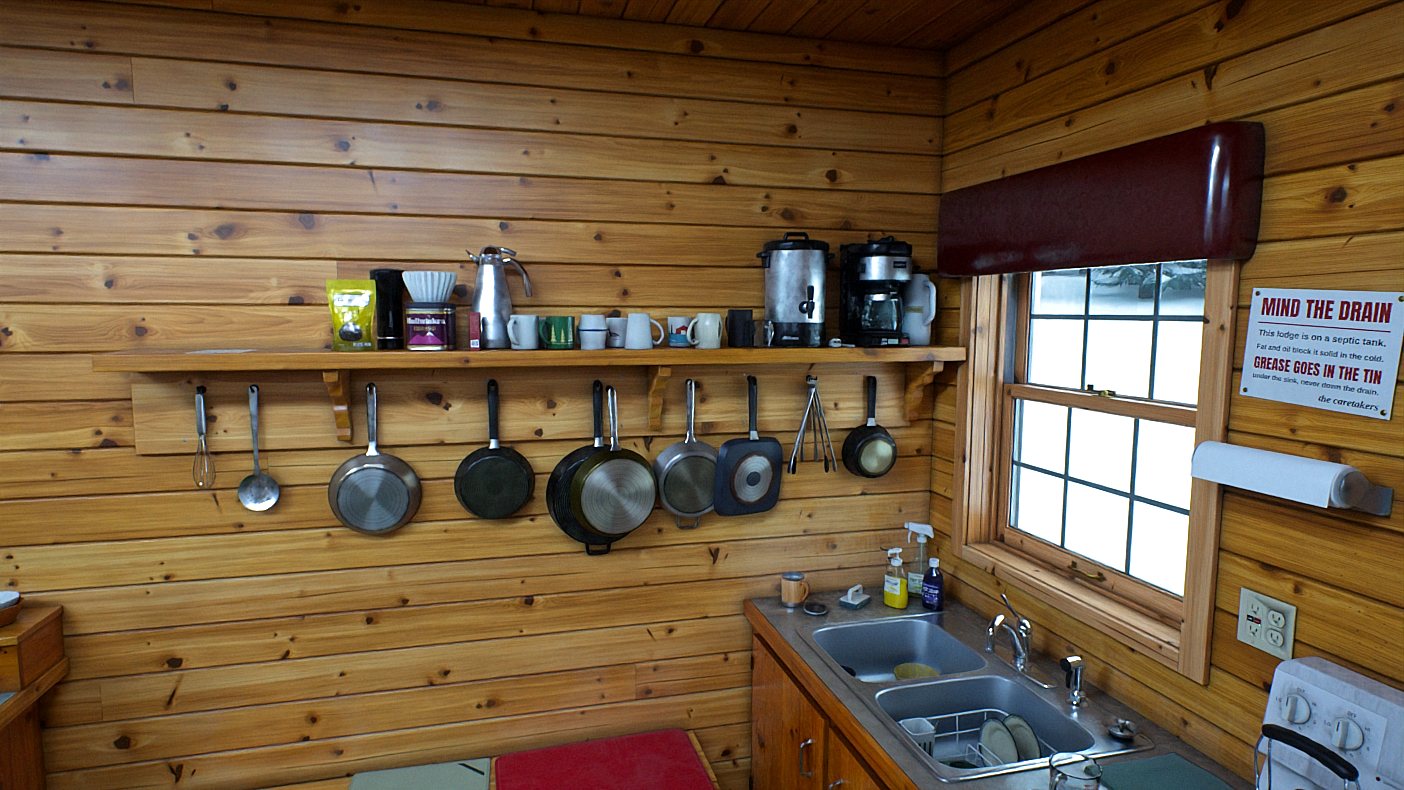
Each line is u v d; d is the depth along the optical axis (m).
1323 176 1.463
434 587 2.397
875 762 1.750
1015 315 2.540
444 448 2.362
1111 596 2.097
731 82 2.473
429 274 2.101
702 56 2.444
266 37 2.131
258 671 2.292
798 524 2.690
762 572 2.673
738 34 2.444
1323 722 1.376
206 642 2.248
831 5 2.238
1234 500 1.654
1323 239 1.467
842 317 2.608
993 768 1.671
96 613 2.168
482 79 2.284
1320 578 1.485
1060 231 1.997
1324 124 1.459
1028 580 2.272
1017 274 2.526
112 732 2.209
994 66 2.399
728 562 2.637
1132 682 1.932
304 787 2.302
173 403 2.146
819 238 2.602
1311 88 1.481
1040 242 2.072
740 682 2.694
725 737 2.701
